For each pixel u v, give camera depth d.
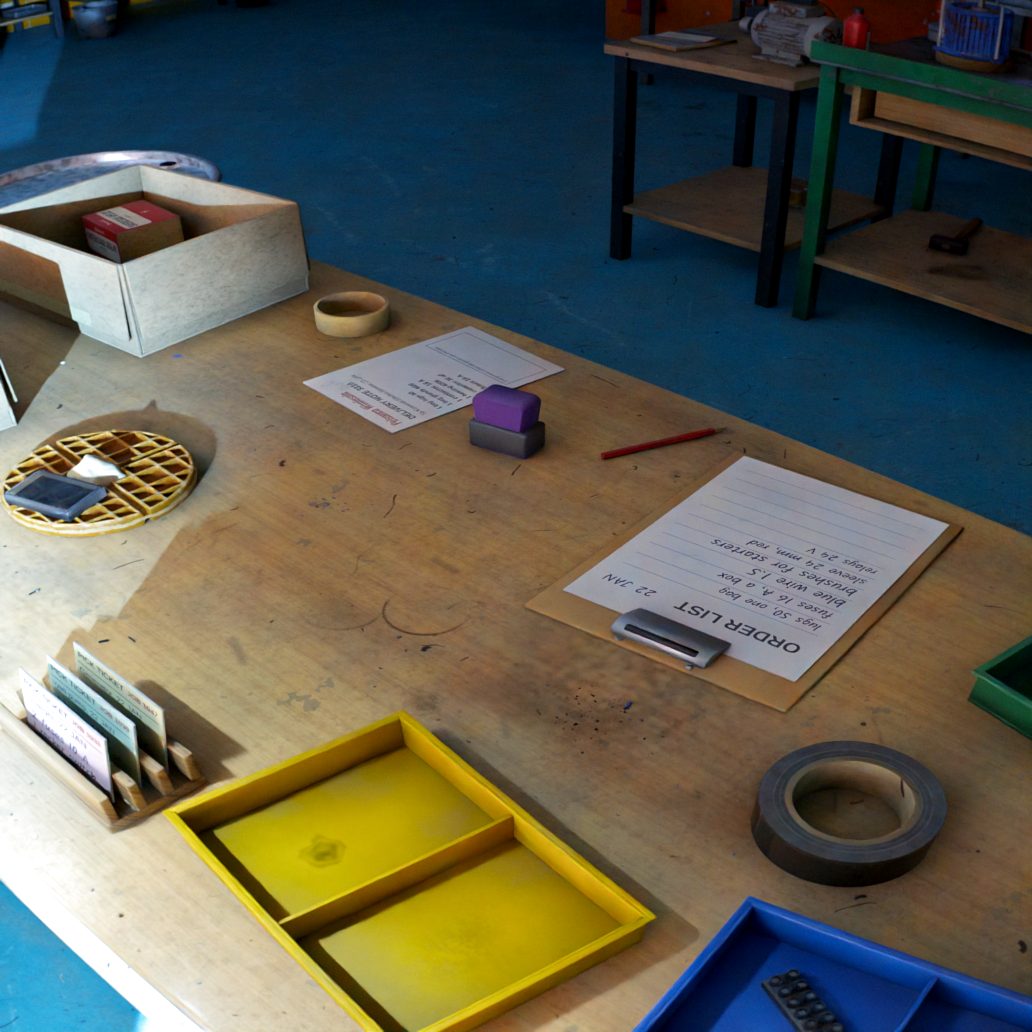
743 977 0.707
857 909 0.751
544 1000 0.702
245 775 0.861
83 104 5.012
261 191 3.946
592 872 0.743
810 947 0.716
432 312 1.455
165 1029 1.297
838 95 2.647
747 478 1.151
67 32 6.430
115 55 5.803
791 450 1.198
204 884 0.779
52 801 0.837
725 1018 0.682
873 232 3.095
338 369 1.344
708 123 4.514
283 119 4.641
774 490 1.134
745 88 2.797
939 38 2.595
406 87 4.988
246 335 1.417
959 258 2.964
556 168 4.069
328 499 1.141
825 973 0.706
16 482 1.155
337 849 0.801
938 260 2.951
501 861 0.791
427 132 4.434
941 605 1.002
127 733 0.807
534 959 0.724
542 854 0.785
